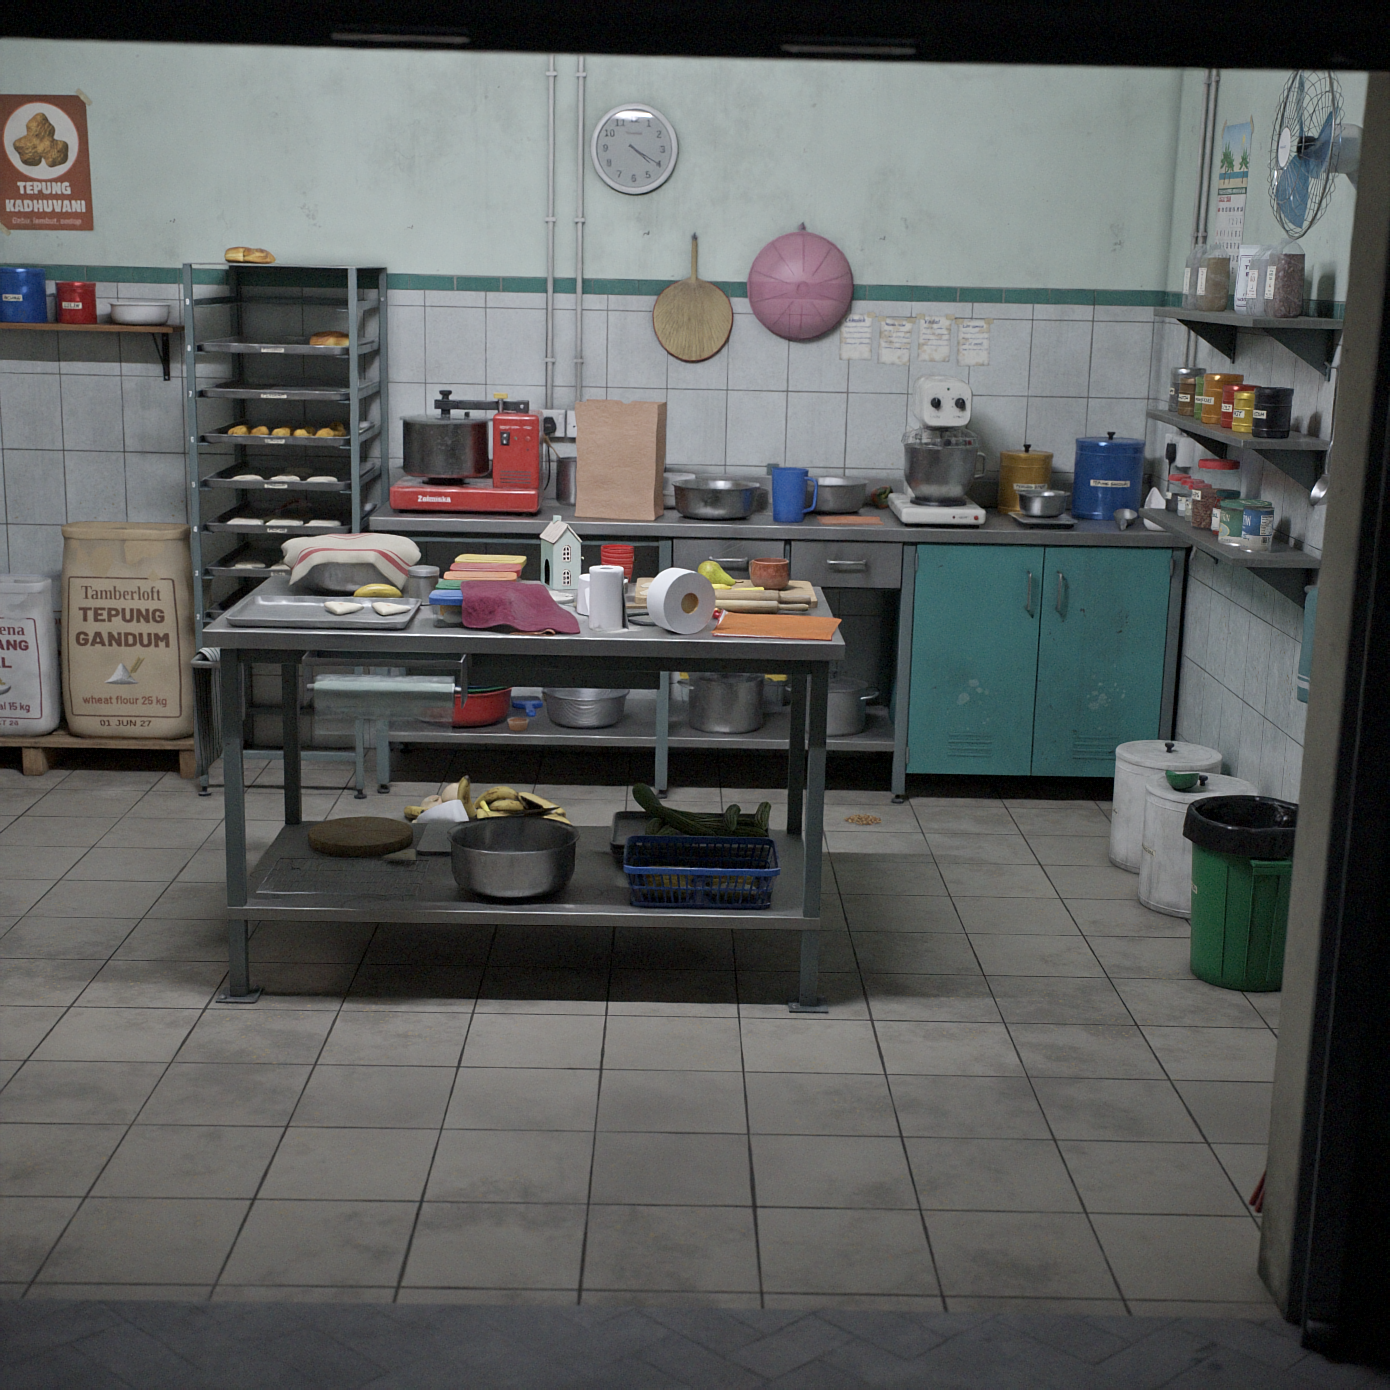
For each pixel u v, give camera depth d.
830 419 6.519
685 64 6.274
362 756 6.092
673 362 6.474
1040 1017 4.462
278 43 2.681
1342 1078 3.025
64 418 6.497
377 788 6.241
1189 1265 3.370
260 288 6.412
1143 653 6.099
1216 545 5.042
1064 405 6.515
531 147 6.324
